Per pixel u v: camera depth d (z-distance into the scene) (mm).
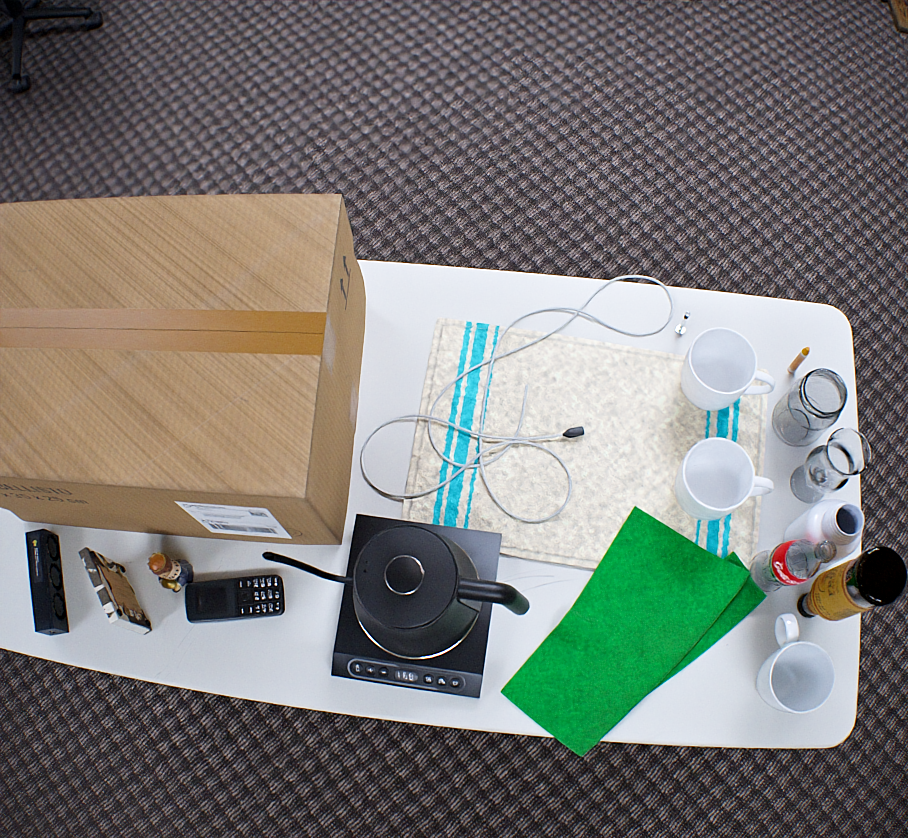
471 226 2072
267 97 2247
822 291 1974
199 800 1647
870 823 1549
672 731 975
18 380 895
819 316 1148
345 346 1022
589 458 1091
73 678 1743
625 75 2218
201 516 950
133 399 880
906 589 1720
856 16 2295
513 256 2038
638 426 1103
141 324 909
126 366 893
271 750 1681
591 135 2151
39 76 2348
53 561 1054
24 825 1626
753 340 1140
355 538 1043
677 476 1023
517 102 2198
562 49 2258
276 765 1670
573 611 1023
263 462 851
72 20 2427
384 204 2105
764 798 1593
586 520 1064
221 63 2303
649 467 1083
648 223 2055
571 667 1004
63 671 1749
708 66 2223
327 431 936
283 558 884
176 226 951
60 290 931
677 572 1034
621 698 980
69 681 1741
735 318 1152
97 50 2364
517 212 2080
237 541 1080
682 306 1162
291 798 1645
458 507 1078
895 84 2197
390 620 852
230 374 884
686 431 1097
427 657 984
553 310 1168
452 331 1160
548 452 1097
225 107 2244
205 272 928
